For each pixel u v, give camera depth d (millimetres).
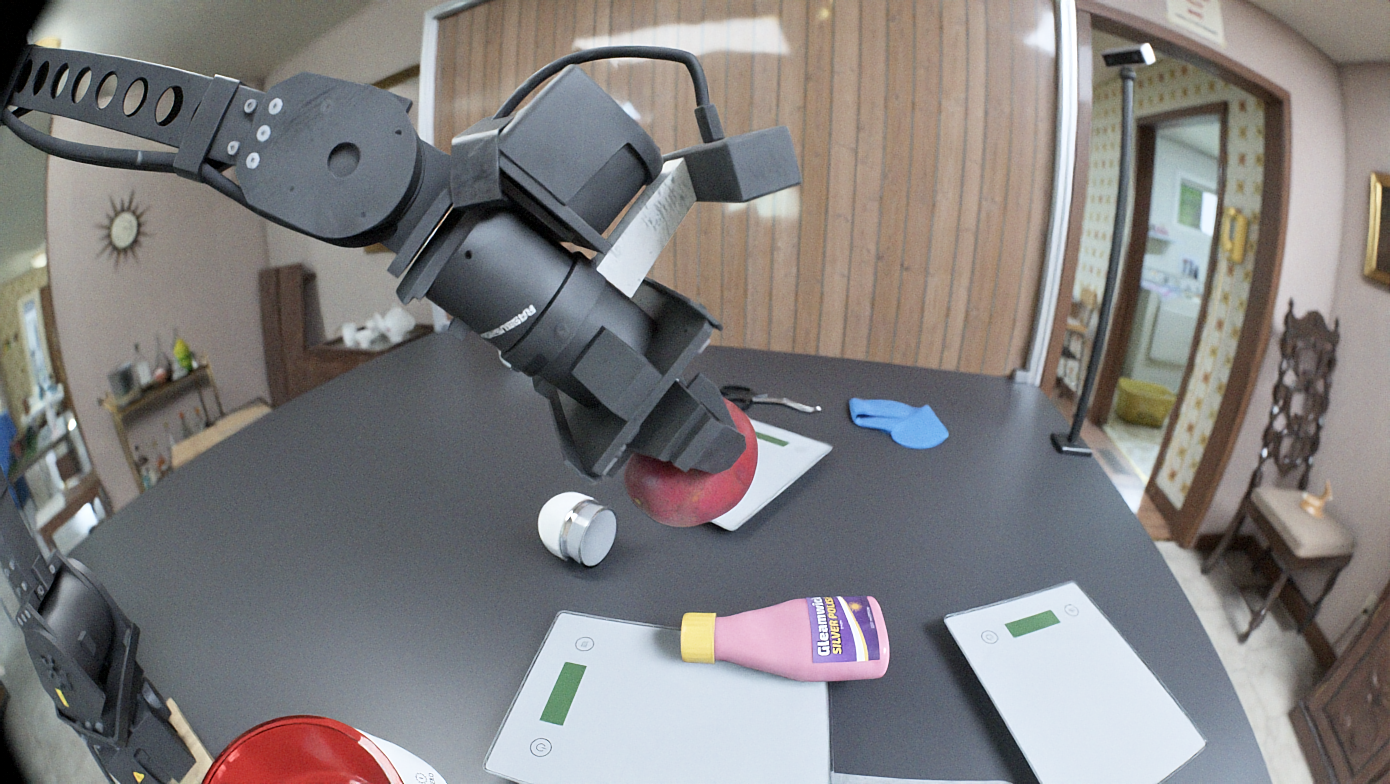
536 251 194
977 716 318
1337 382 1059
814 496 607
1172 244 3636
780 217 1008
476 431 732
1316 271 1061
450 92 1011
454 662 345
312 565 412
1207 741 221
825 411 838
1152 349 3413
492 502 564
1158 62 1723
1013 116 808
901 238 971
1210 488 1548
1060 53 712
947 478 647
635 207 226
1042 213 875
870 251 997
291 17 1158
